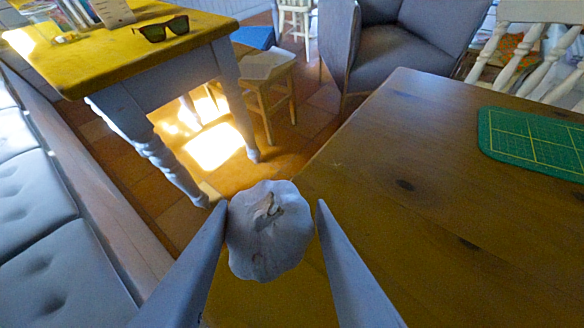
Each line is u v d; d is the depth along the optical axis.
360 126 0.320
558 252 0.194
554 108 0.325
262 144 1.388
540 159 0.260
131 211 1.036
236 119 0.981
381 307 0.066
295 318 0.173
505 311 0.169
